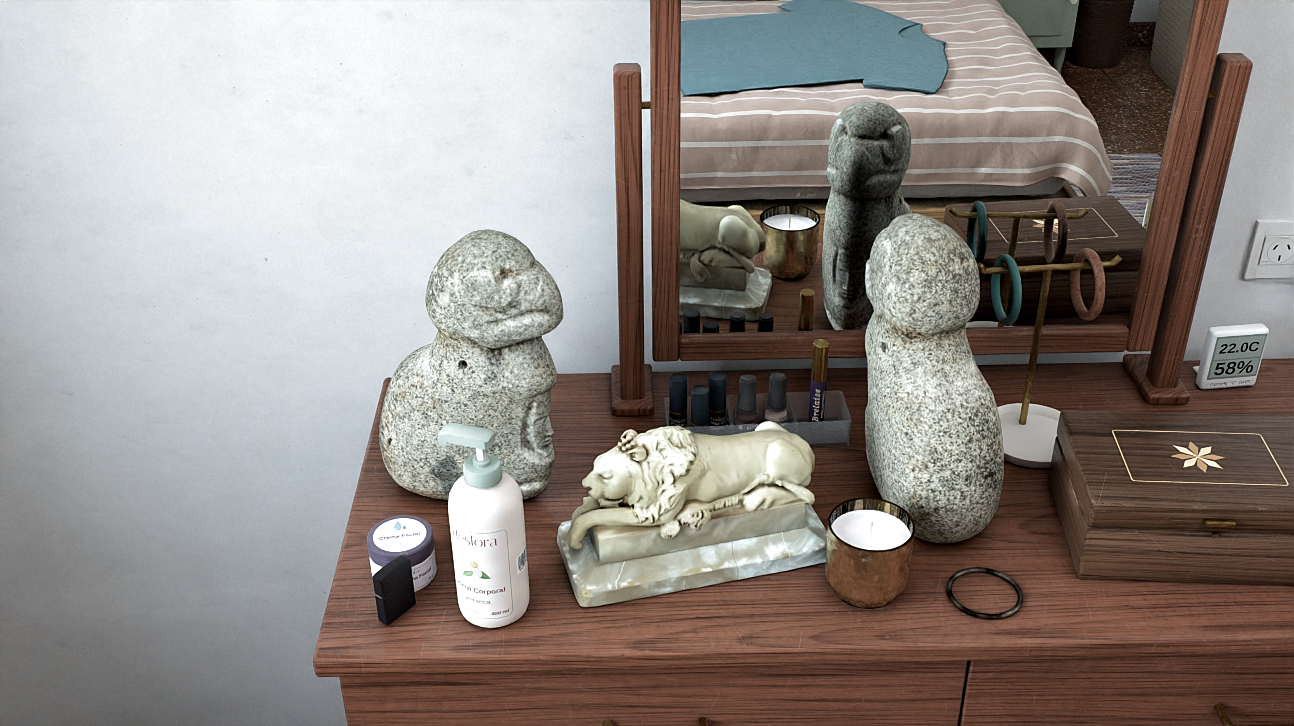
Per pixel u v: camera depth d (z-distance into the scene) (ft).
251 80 4.704
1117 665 4.150
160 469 5.566
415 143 4.843
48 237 4.999
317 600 5.961
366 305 5.186
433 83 4.727
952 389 4.229
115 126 4.779
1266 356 5.418
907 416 4.221
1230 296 5.267
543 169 4.909
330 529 5.754
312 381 5.361
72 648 6.071
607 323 5.257
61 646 6.063
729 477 4.156
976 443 4.201
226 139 4.816
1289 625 4.067
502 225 5.023
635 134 4.497
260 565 5.848
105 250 5.034
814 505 4.580
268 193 4.930
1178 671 4.170
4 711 6.266
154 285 5.116
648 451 4.081
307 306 5.182
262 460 5.556
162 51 4.641
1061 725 4.282
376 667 3.996
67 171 4.864
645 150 4.881
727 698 4.180
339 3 4.570
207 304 5.165
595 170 4.917
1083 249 4.650
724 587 4.232
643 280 4.804
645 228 5.045
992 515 4.349
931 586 4.228
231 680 6.201
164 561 5.822
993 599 4.175
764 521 4.258
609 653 4.000
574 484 4.690
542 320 4.135
